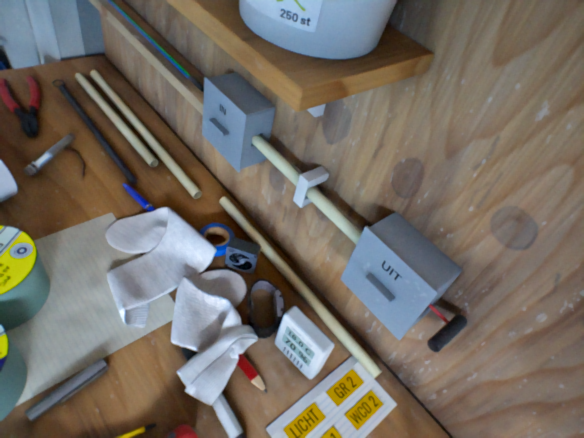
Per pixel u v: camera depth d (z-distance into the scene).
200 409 0.482
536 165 0.323
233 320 0.531
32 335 0.499
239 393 0.502
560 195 0.318
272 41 0.301
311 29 0.285
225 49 0.315
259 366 0.529
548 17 0.281
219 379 0.478
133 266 0.582
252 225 0.668
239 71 0.572
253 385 0.512
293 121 0.525
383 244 0.413
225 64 0.592
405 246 0.418
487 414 0.462
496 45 0.312
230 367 0.490
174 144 0.778
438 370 0.496
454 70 0.344
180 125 0.778
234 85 0.554
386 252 0.414
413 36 0.360
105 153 0.727
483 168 0.357
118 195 0.670
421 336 0.496
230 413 0.470
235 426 0.462
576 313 0.343
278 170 0.591
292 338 0.508
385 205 0.460
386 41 0.346
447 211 0.401
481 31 0.317
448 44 0.340
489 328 0.416
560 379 0.377
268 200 0.642
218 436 0.467
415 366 0.525
